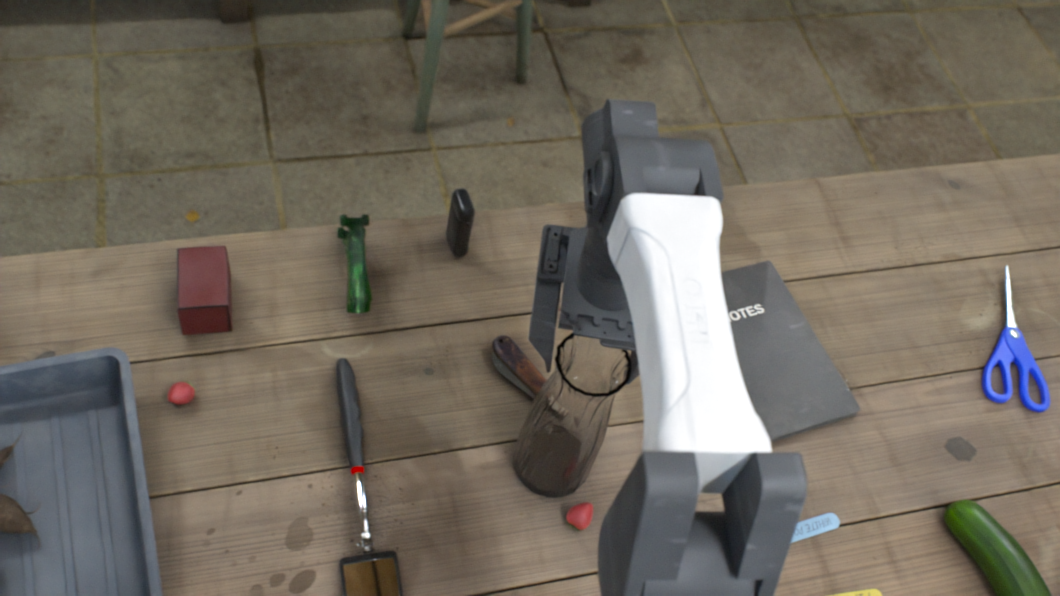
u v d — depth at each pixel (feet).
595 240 2.451
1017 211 4.426
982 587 3.438
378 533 3.233
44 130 7.190
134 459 3.076
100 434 3.268
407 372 3.562
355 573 3.122
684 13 8.877
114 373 3.311
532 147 7.778
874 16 9.237
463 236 3.730
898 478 3.619
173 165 7.192
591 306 2.707
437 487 3.346
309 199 7.205
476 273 3.831
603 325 2.707
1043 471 3.723
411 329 3.661
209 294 3.419
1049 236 4.372
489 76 8.118
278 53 7.920
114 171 7.090
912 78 8.856
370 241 3.839
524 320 3.750
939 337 3.990
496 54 8.264
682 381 1.905
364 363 3.557
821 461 3.610
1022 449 3.762
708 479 1.929
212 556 3.118
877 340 3.938
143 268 3.631
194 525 3.161
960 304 4.097
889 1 9.393
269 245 3.763
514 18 7.597
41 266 3.575
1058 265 4.291
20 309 3.474
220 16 8.040
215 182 7.164
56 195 6.910
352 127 7.619
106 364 3.277
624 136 2.235
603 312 2.702
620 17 8.728
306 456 3.340
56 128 7.216
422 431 3.449
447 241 3.891
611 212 2.224
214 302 3.406
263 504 3.230
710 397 1.888
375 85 7.885
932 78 8.896
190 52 7.788
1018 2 9.678
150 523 2.979
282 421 3.394
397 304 3.706
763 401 3.663
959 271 4.191
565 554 3.286
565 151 7.807
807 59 8.791
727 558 1.926
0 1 7.783
